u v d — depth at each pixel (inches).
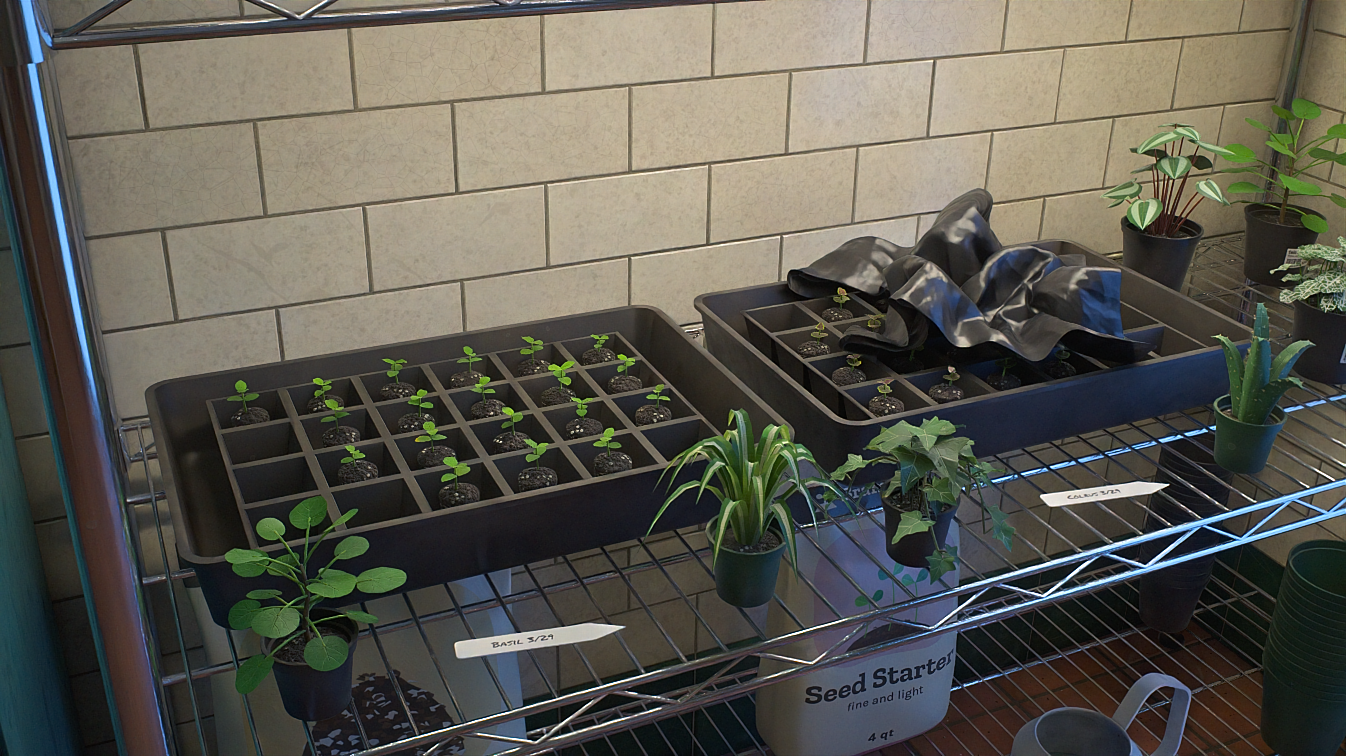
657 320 41.75
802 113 47.07
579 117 43.54
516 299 45.25
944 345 41.76
